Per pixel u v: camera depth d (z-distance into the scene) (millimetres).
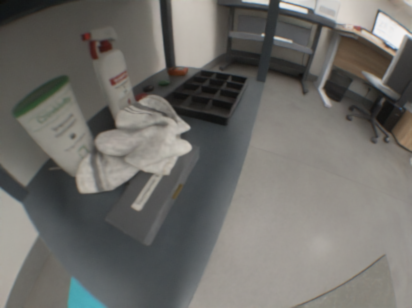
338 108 1166
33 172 324
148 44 641
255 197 601
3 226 206
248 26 1164
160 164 249
